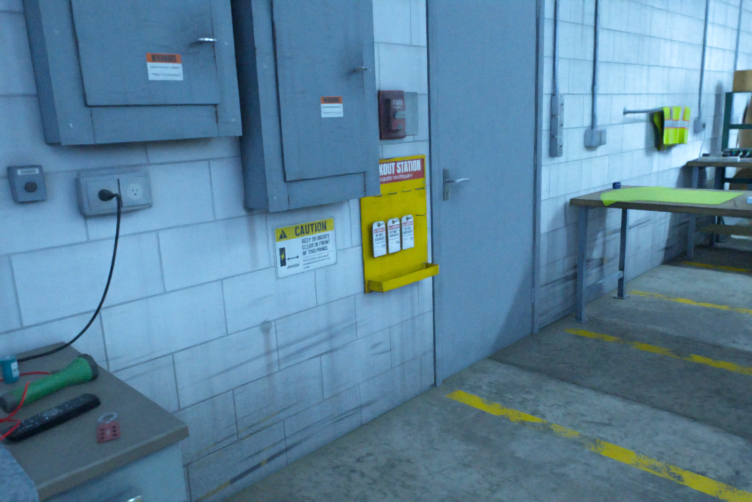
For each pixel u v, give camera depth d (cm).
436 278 284.7
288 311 223.9
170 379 192.6
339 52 205.4
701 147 524.3
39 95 153.9
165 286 187.3
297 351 229.5
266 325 217.4
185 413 198.0
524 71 319.7
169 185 184.1
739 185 563.0
